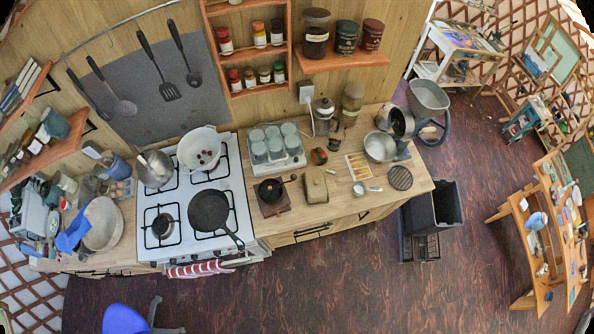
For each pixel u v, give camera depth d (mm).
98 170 966
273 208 887
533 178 2046
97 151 917
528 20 1452
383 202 1005
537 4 1121
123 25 506
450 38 1734
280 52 744
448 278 1623
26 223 692
